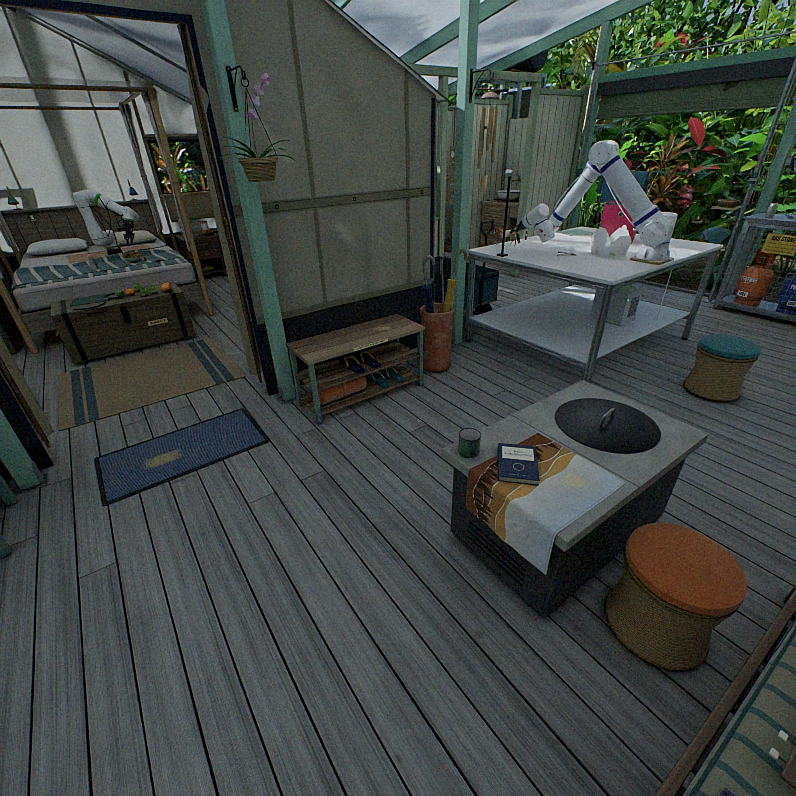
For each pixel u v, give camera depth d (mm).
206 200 5922
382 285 3285
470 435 1661
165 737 1299
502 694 1373
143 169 5279
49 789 1201
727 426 2592
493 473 1540
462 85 2793
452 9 4134
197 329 4273
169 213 5728
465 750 1249
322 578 1762
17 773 1234
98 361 3682
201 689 1412
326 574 1778
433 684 1404
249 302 2740
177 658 1501
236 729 1312
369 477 2290
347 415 2825
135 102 5099
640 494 1608
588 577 1666
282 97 2382
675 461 1590
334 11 2351
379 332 2846
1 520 2099
